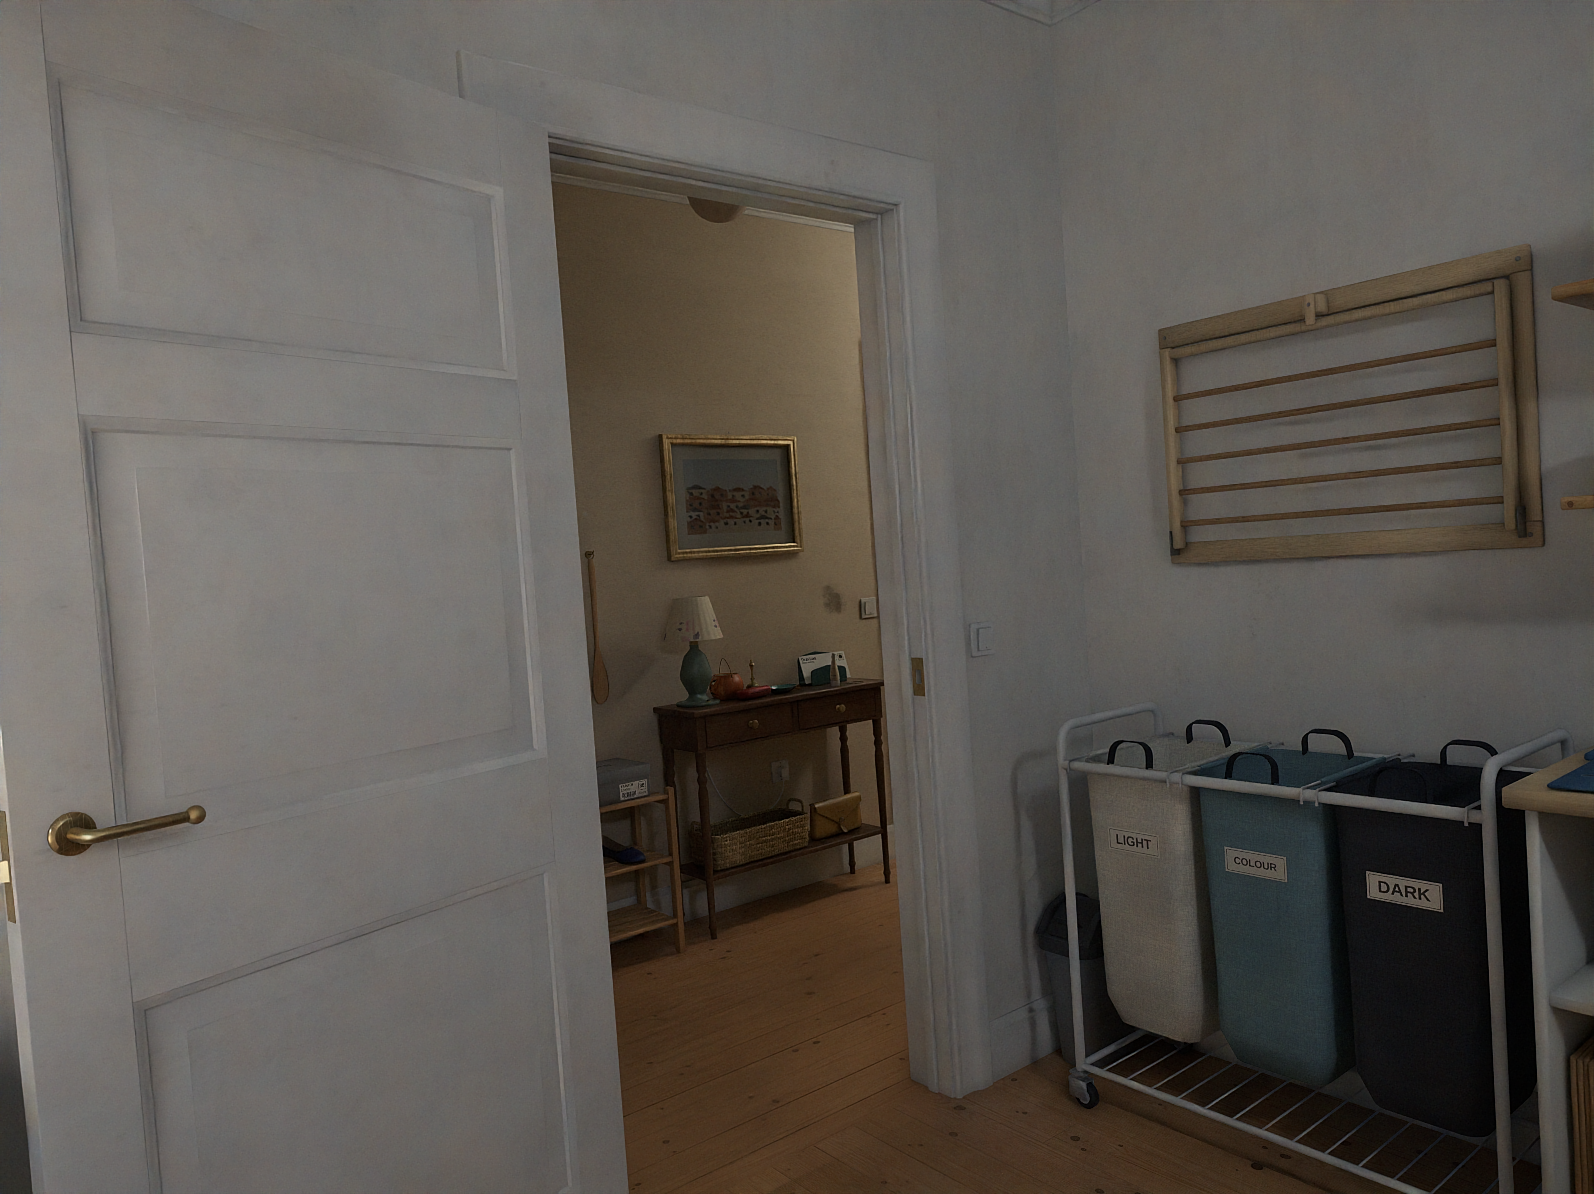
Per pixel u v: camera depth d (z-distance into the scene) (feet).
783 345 14.547
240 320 4.981
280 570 5.075
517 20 6.542
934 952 8.696
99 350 4.488
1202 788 7.533
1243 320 8.368
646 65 7.084
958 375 8.825
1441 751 7.252
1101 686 9.708
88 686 4.414
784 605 14.496
